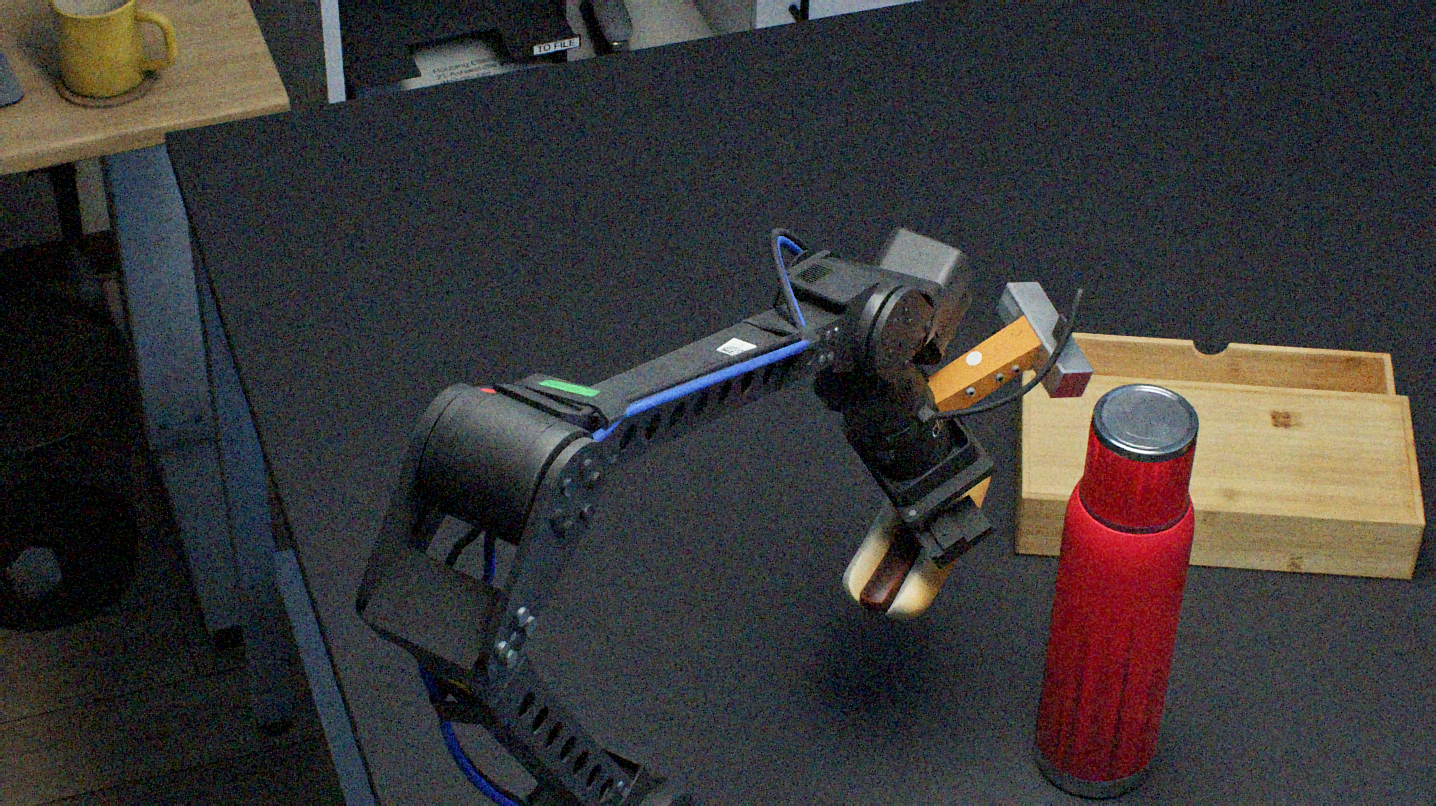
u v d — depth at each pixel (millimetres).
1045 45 2743
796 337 1710
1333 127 2655
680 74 2698
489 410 1487
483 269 2484
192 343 3287
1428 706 2128
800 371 1744
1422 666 2158
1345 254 2518
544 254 2500
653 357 2403
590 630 2173
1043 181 2587
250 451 2834
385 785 2058
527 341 2416
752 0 3159
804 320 1761
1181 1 2802
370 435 2328
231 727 3112
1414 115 2672
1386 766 2085
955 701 2126
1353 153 2627
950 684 2139
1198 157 2618
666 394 1563
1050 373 1917
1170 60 2729
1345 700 2132
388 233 2518
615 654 2156
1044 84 2696
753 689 2132
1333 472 2229
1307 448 2248
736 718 2111
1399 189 2588
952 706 2123
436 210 2543
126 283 3203
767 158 2606
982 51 2734
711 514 2267
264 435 2326
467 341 2414
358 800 2740
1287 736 2105
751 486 2291
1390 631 2184
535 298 2457
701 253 2505
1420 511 2192
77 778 3055
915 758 2085
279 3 3243
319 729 3113
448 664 1489
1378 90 2700
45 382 3517
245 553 2919
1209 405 2283
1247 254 2516
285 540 3324
